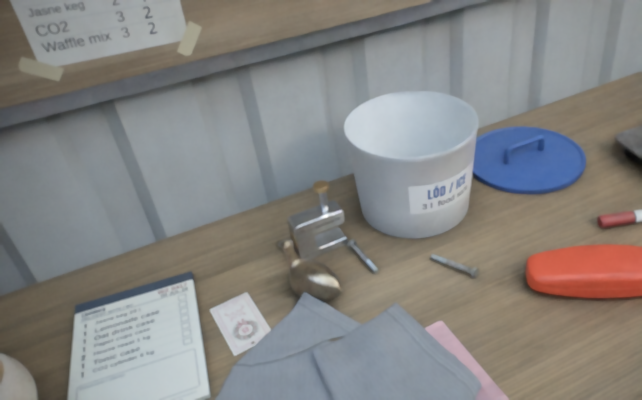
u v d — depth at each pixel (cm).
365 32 88.0
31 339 72.8
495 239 81.3
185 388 64.4
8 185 78.2
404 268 77.9
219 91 86.8
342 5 80.8
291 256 73.6
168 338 70.3
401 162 73.5
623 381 61.9
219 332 71.4
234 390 64.2
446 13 98.8
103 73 70.8
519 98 117.3
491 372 63.9
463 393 60.3
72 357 69.1
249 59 81.6
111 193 87.1
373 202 81.0
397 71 98.0
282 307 73.9
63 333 73.2
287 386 64.0
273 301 74.8
